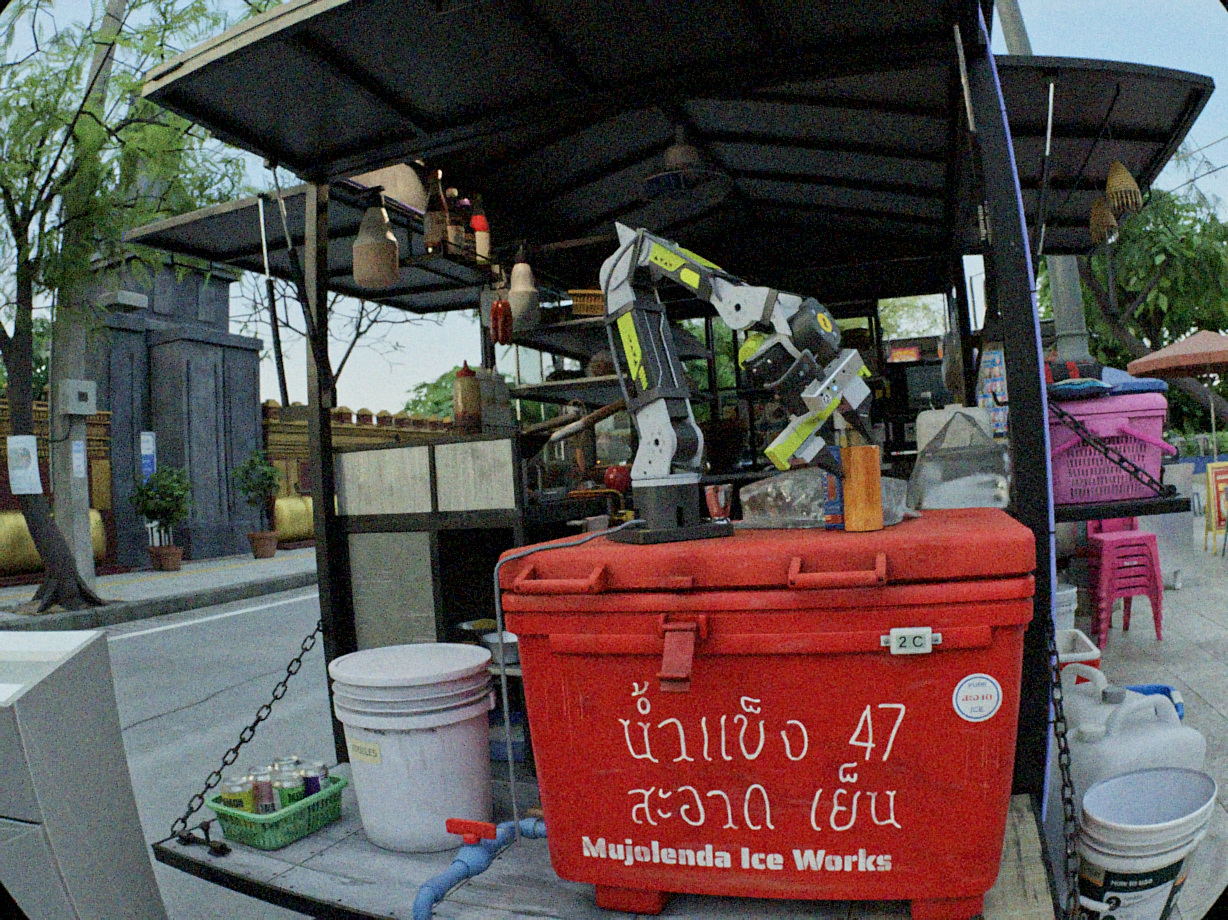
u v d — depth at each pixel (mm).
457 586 2525
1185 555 4758
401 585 1927
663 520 1179
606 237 2678
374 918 1143
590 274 3773
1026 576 954
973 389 3046
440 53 1492
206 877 1274
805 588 990
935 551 977
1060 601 3464
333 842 1434
